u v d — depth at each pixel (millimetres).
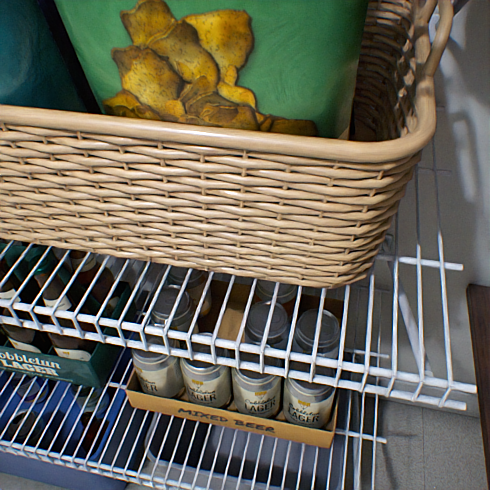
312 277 382
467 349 936
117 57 275
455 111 609
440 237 434
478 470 998
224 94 272
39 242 432
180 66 262
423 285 840
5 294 637
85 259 425
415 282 839
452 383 334
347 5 232
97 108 434
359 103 553
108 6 252
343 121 304
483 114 604
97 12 257
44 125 312
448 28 318
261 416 656
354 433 677
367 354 351
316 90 268
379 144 275
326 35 242
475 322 752
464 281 811
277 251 362
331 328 651
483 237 738
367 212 320
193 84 270
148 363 625
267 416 662
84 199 369
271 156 293
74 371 703
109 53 276
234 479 710
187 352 387
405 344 968
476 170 661
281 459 1019
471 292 794
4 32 291
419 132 283
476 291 795
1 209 403
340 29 241
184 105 283
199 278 729
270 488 701
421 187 700
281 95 272
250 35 243
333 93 273
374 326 950
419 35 382
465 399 1033
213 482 753
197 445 1015
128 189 345
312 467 1006
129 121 299
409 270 822
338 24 239
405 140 278
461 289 826
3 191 384
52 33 313
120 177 342
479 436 1047
